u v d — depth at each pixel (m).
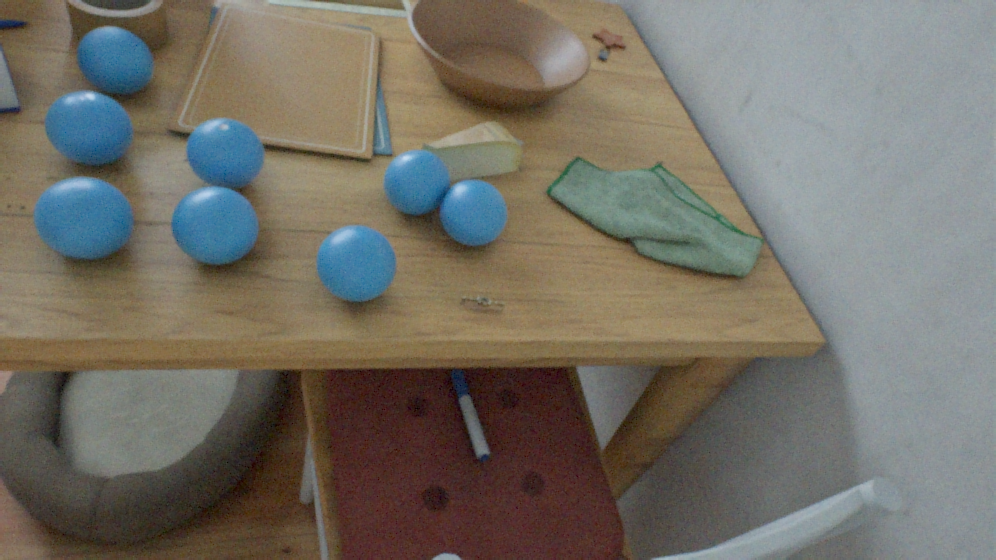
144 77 0.676
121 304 0.525
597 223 0.742
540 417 0.864
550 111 0.900
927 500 0.624
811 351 0.734
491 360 0.724
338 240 0.549
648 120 0.954
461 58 0.917
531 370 0.913
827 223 0.753
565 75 0.904
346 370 0.839
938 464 0.615
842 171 0.734
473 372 0.885
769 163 0.850
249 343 0.539
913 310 0.644
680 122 0.976
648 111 0.973
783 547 0.408
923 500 0.628
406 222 0.676
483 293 0.637
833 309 0.741
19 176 0.585
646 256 0.741
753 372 0.868
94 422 1.139
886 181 0.679
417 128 0.792
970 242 0.591
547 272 0.681
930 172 0.631
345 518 0.717
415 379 0.853
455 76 0.807
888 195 0.676
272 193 0.654
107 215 0.515
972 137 0.592
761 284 0.762
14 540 1.032
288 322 0.556
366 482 0.745
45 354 0.503
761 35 0.872
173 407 1.200
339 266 0.542
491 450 0.813
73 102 0.572
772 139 0.846
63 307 0.510
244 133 0.608
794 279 0.801
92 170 0.613
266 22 0.847
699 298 0.716
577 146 0.858
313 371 0.856
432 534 0.723
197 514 1.103
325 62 0.820
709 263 0.734
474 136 0.719
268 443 1.247
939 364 0.617
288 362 0.658
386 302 0.598
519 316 0.629
